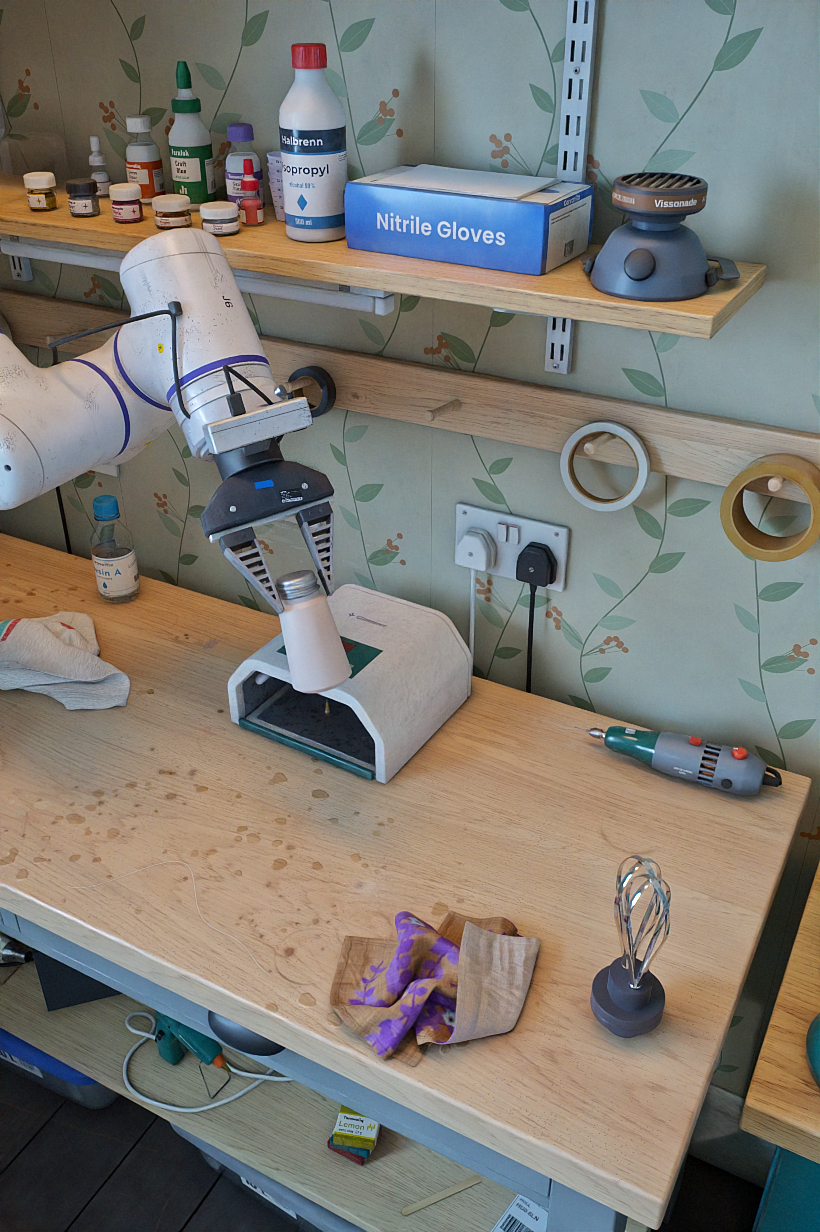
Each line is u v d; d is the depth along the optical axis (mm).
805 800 1198
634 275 912
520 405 1217
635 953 910
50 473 966
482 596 1392
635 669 1332
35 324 1523
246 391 970
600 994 928
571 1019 953
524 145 1097
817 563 1156
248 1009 973
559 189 1021
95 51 1287
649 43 998
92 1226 1598
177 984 1014
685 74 996
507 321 1196
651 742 1214
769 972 1458
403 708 1216
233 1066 1595
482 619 1410
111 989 1692
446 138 1132
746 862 1113
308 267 1051
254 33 1180
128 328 1015
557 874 1100
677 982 986
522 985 969
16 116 1389
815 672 1217
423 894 1077
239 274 1117
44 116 1368
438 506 1359
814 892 1145
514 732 1295
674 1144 855
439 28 1083
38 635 1415
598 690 1374
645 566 1257
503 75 1074
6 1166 1677
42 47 1320
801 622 1196
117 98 1303
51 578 1607
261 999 972
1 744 1279
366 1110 1043
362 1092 1031
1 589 1581
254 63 1196
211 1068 1593
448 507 1352
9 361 963
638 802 1190
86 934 1053
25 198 1291
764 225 1024
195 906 1065
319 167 1061
